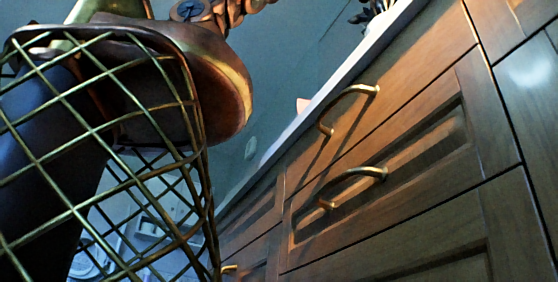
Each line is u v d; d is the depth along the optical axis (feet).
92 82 1.624
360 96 1.879
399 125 1.495
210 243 1.698
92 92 2.195
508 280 0.846
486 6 1.192
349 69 1.946
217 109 2.424
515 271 0.837
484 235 0.957
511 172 0.936
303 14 7.557
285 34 8.054
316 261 1.788
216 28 2.545
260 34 8.109
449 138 1.213
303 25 7.802
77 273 8.442
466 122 1.179
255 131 10.592
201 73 2.187
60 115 1.933
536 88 0.930
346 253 1.569
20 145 1.399
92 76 2.257
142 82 2.225
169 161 11.552
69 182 2.022
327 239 1.757
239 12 2.966
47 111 1.850
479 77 1.144
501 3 1.129
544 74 0.916
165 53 1.969
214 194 11.658
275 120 9.095
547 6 0.959
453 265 1.053
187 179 1.613
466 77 1.202
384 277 1.305
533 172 0.873
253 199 3.071
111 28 1.853
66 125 1.980
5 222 1.544
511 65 1.031
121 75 2.181
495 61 1.096
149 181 10.237
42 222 1.782
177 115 2.484
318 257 1.781
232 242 3.254
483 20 1.190
